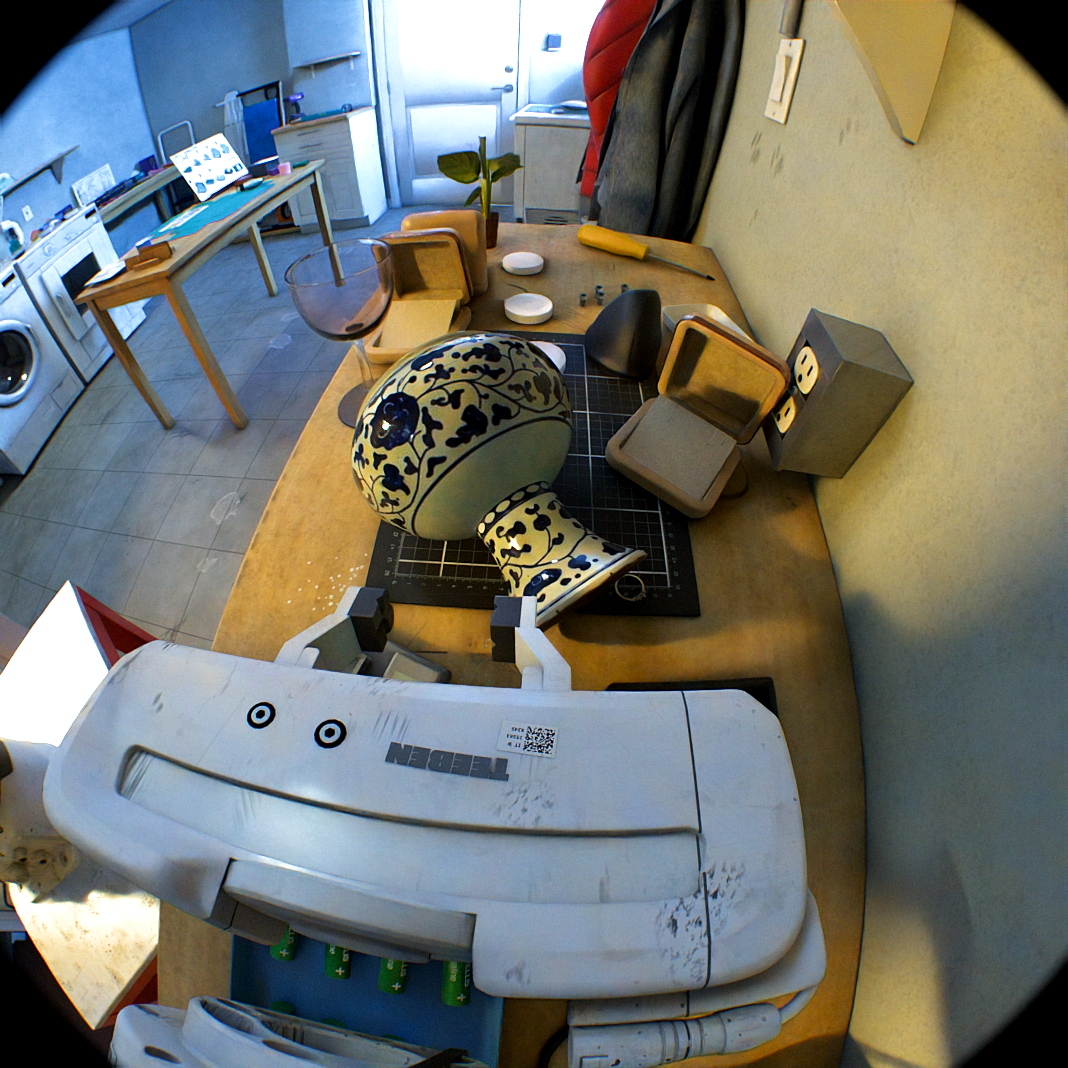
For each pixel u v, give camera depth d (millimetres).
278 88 1924
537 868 75
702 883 69
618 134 557
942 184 151
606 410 377
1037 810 91
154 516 1352
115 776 72
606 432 363
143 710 90
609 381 399
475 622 277
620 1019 54
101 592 1170
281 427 1591
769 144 371
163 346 1972
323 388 1713
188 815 72
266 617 270
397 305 410
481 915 64
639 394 391
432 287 428
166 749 83
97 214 1424
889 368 220
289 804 81
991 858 105
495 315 459
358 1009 145
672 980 53
